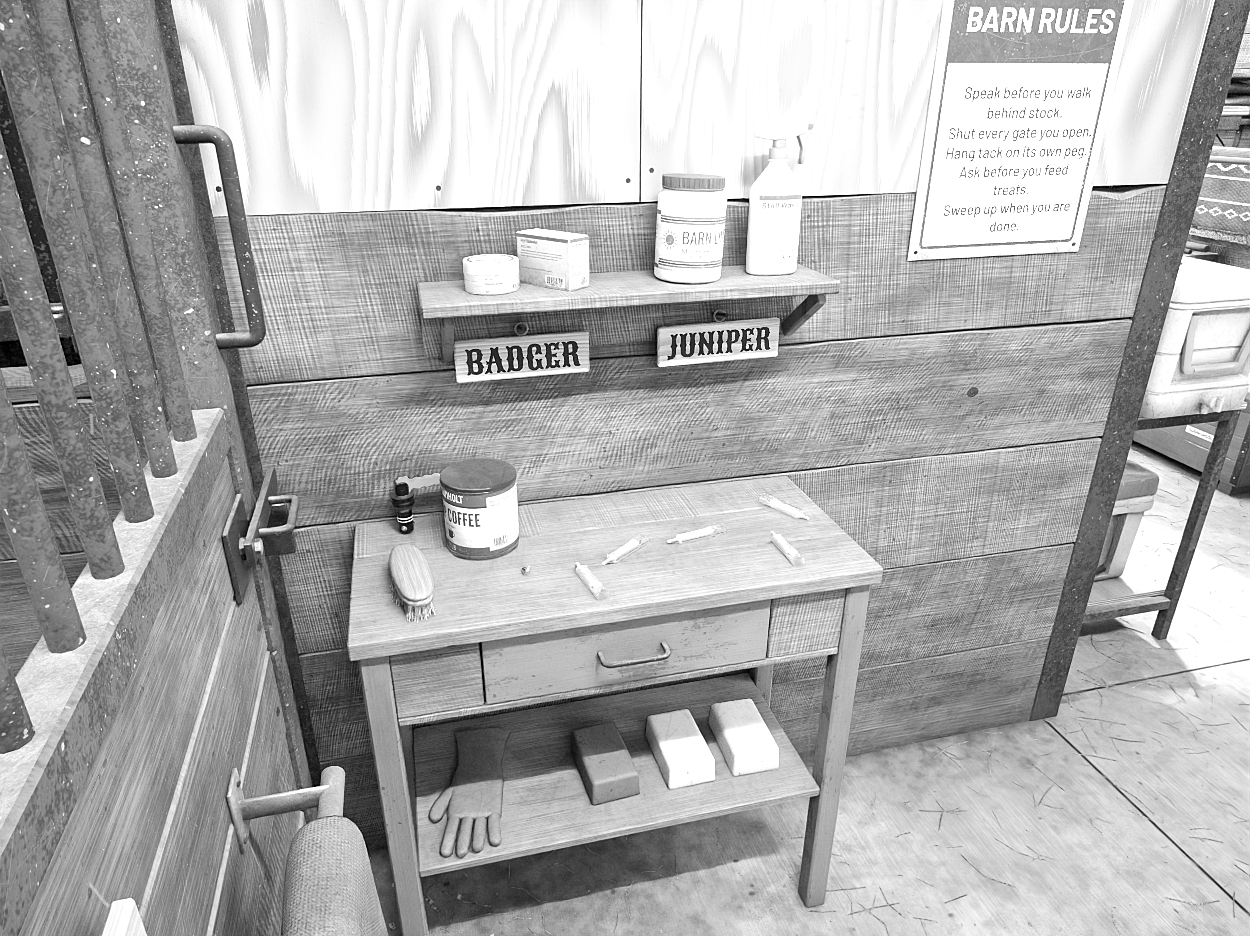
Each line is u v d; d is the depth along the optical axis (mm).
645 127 1432
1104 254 1763
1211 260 4092
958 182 1612
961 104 1550
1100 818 2007
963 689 2199
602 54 1370
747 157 1496
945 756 2196
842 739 1603
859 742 2184
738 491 1711
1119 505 2503
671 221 1378
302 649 1677
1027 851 1921
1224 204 3637
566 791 1647
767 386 1692
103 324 645
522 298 1324
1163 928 1744
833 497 1845
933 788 2096
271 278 1385
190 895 688
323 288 1412
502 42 1328
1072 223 1709
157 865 623
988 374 1813
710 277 1414
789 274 1488
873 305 1679
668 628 1397
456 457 1591
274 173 1324
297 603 1633
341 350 1460
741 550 1492
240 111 1279
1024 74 1556
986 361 1798
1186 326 2093
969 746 2229
